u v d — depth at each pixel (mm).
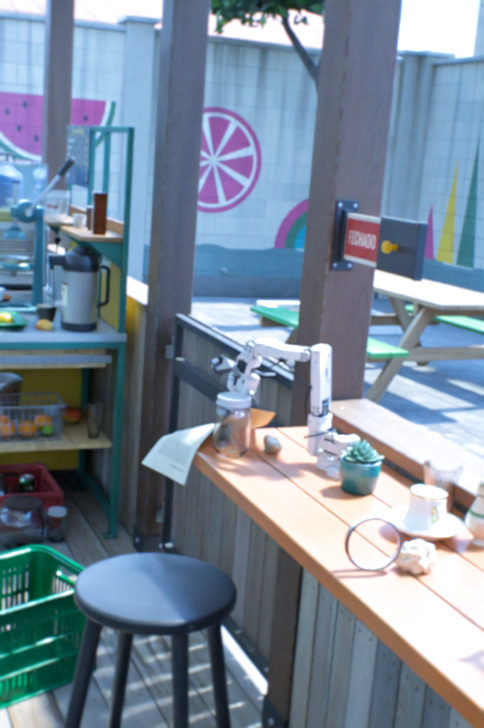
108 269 3960
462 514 1900
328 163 2409
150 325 3783
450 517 1814
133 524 4090
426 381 7556
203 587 1995
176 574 2048
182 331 3688
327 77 2406
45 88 5547
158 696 2955
